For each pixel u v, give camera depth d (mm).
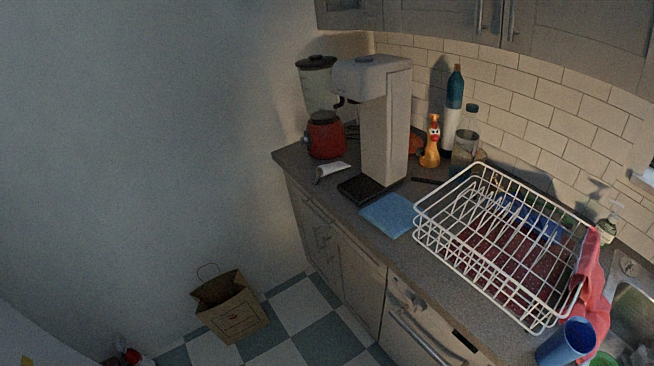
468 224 659
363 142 818
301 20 905
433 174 892
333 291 1450
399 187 858
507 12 385
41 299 743
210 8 707
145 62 682
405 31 633
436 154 895
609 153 494
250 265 1423
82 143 668
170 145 876
